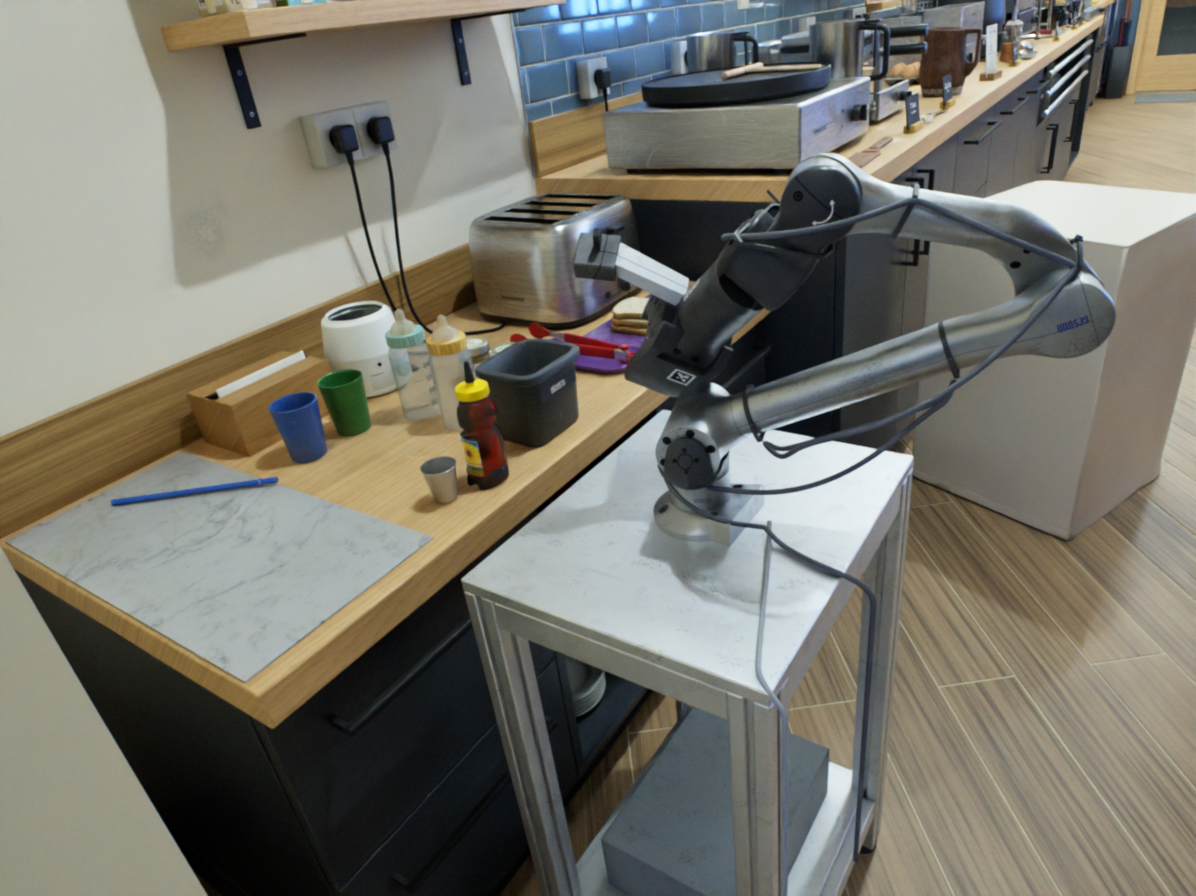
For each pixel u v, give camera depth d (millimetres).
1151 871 1182
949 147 2050
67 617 1004
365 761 893
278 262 1323
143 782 1236
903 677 1572
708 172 1645
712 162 1587
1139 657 1547
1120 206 1766
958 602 1740
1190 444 2181
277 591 865
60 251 1051
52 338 1063
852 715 1504
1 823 341
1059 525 1871
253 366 1260
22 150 994
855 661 1623
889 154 1607
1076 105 4088
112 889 389
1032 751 1390
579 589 788
